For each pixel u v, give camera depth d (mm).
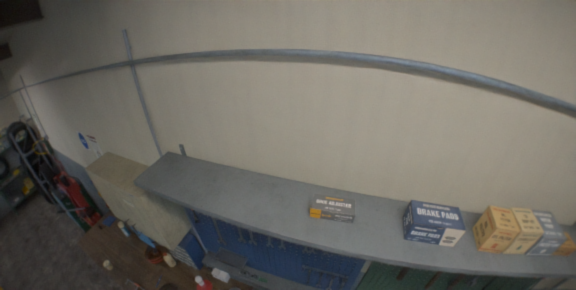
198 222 1336
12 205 2873
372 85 591
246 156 928
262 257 1380
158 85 886
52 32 992
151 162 1274
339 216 686
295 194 817
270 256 1330
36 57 1300
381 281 1095
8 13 695
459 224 528
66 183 1983
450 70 446
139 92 929
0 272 1793
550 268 373
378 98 605
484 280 817
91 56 957
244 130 853
